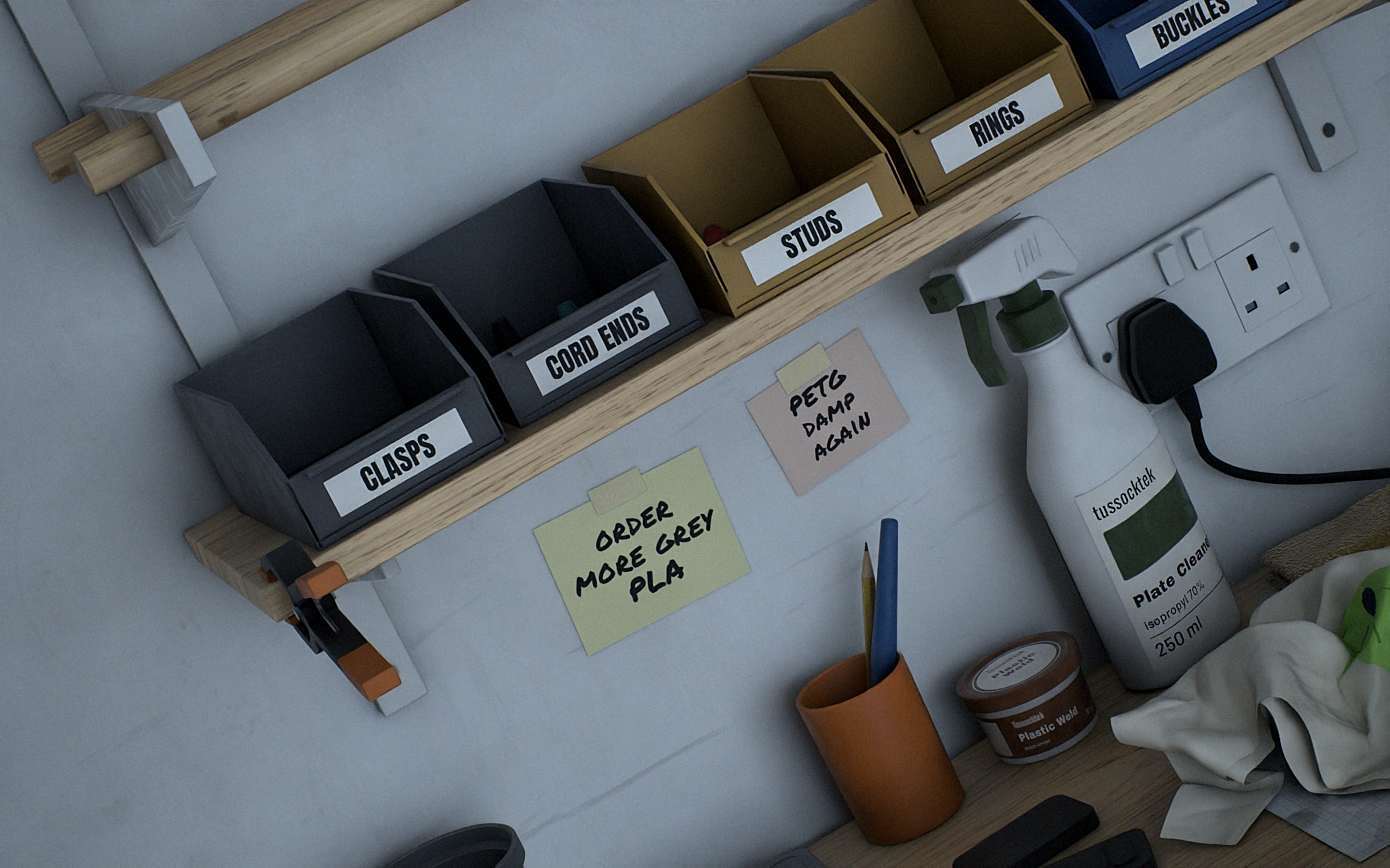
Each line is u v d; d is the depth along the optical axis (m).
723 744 1.792
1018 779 1.752
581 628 1.757
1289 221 1.862
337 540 1.510
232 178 1.670
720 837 1.797
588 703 1.763
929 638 1.825
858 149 1.600
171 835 1.696
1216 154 1.852
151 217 1.601
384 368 1.668
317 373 1.656
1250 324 1.860
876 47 1.741
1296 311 1.869
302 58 1.481
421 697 1.732
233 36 1.663
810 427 1.788
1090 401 1.747
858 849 1.762
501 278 1.695
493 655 1.743
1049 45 1.625
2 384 1.643
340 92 1.684
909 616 1.820
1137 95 1.611
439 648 1.733
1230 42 1.625
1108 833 1.643
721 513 1.776
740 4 1.750
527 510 1.741
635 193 1.611
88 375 1.657
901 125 1.751
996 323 1.819
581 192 1.639
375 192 1.696
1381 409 1.905
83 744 1.676
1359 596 1.613
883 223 1.575
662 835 1.785
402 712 1.730
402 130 1.697
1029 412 1.759
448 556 1.729
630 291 1.552
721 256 1.552
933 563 1.821
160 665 1.685
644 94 1.738
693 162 1.701
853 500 1.802
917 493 1.814
